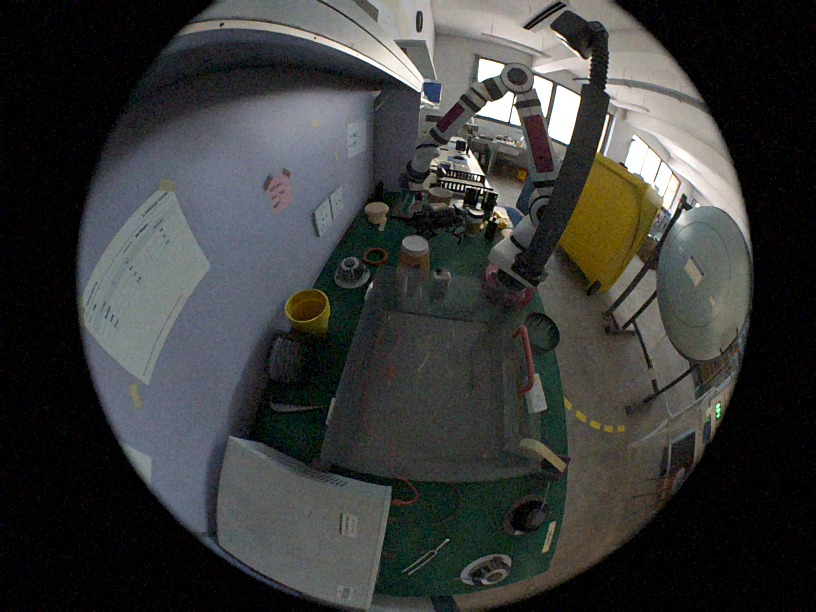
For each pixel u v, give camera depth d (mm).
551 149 316
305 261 520
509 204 2962
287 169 359
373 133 832
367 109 679
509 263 440
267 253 359
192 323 180
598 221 1456
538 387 385
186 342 164
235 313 279
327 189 564
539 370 439
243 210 268
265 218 333
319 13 55
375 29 141
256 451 186
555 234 328
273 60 152
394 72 284
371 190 1009
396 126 814
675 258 504
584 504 403
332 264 648
